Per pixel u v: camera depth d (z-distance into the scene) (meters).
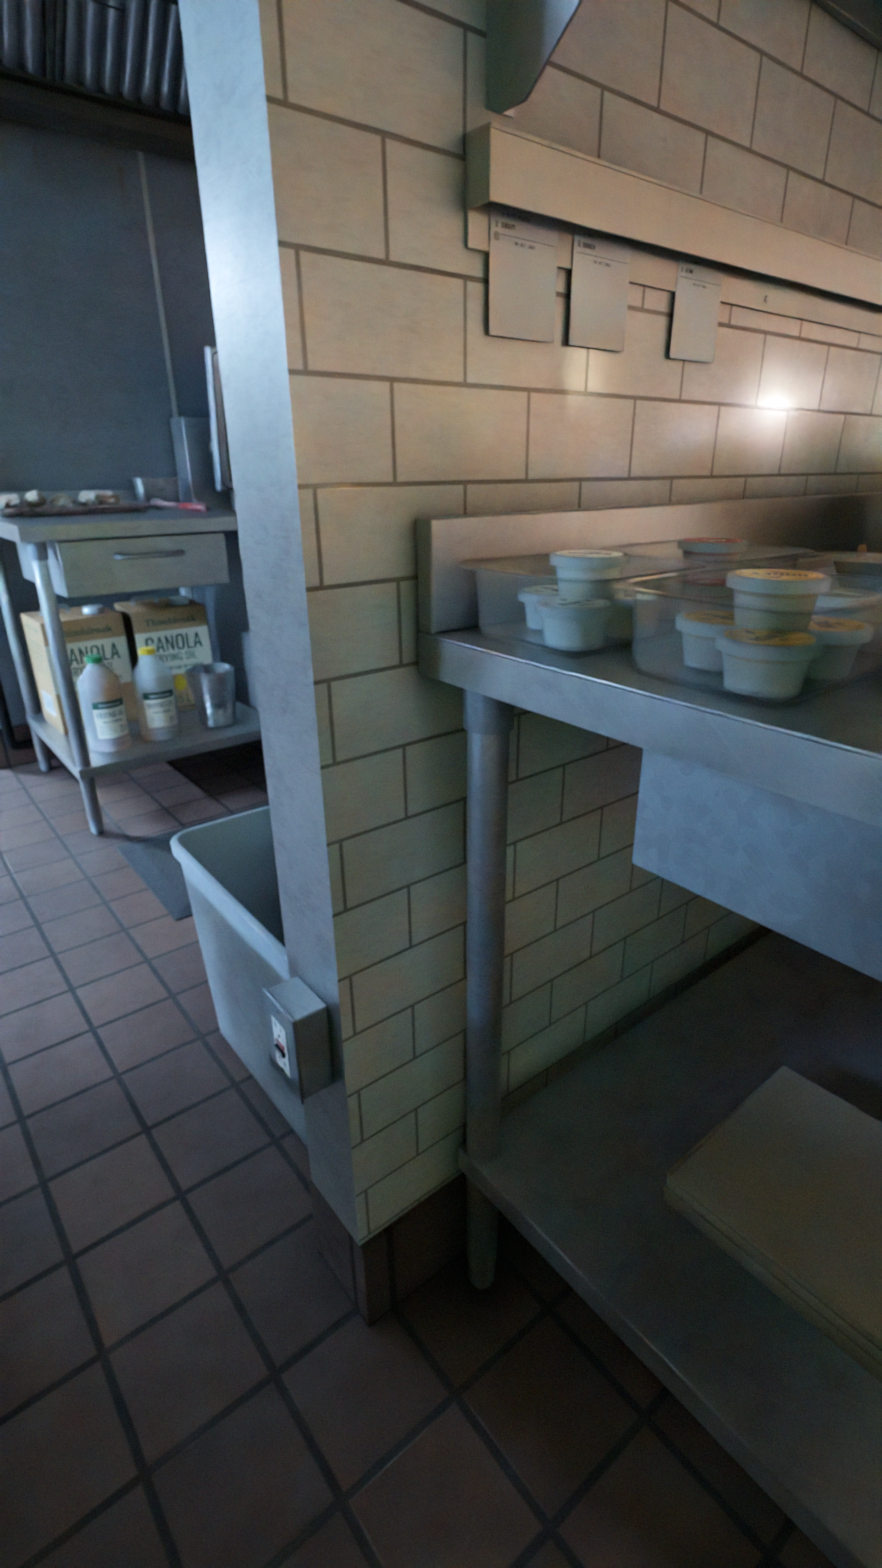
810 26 0.784
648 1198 0.877
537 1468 0.845
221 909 1.201
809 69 0.802
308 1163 1.214
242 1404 0.903
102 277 2.529
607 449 0.784
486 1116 0.893
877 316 1.025
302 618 0.632
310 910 0.779
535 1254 1.073
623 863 1.046
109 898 1.957
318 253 0.541
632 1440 0.868
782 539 1.003
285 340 0.545
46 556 1.979
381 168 0.551
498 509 0.716
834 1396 0.691
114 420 2.678
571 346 0.712
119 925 1.842
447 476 0.669
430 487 0.661
